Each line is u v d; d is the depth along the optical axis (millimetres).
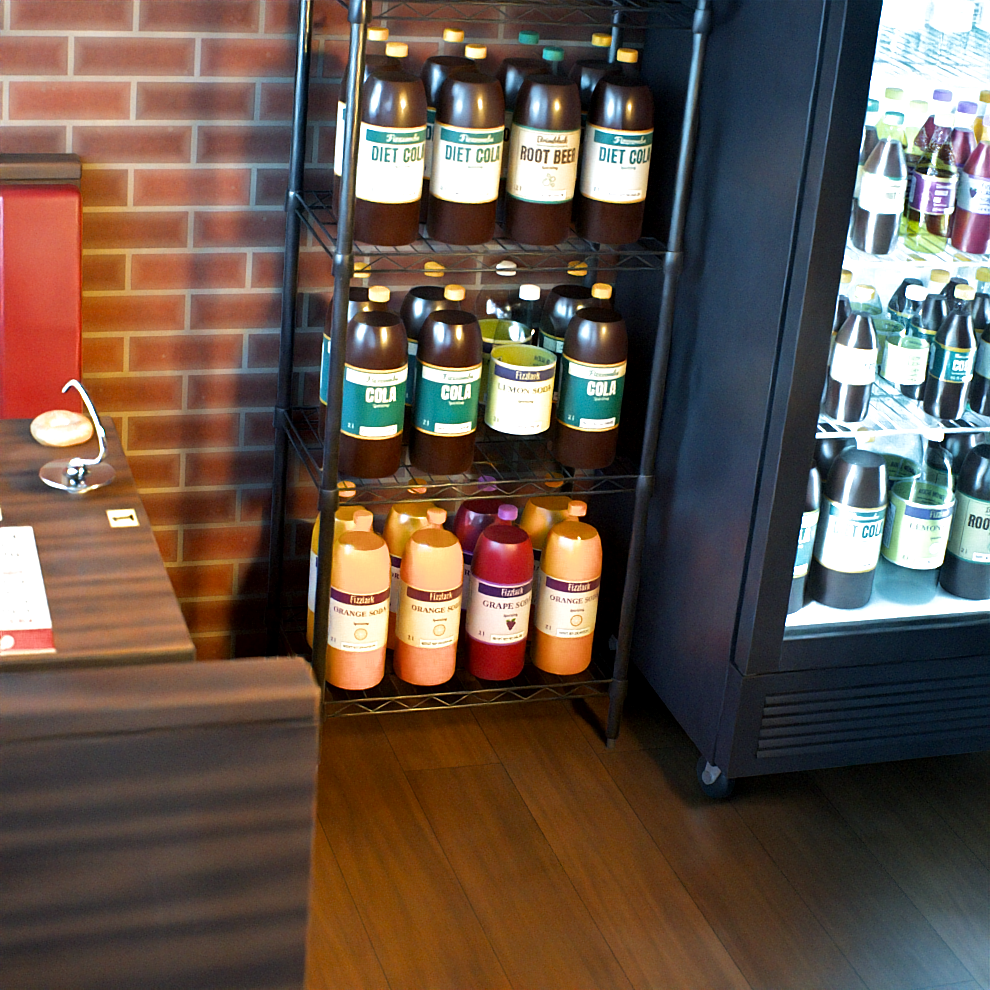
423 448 3371
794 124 3013
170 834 1777
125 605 2411
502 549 3485
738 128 3198
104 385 3515
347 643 3460
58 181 3291
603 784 3560
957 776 3691
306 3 3311
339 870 3243
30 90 3268
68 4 3231
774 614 3240
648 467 3458
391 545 3574
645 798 3530
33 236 3260
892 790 3626
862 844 3452
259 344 3575
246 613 3783
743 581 3269
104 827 1753
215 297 3514
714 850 3397
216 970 1852
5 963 1778
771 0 3064
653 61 3512
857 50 2881
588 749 3666
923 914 3272
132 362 3514
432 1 3020
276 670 1793
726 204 3255
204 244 3469
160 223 3429
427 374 3322
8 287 3271
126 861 1774
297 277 3507
